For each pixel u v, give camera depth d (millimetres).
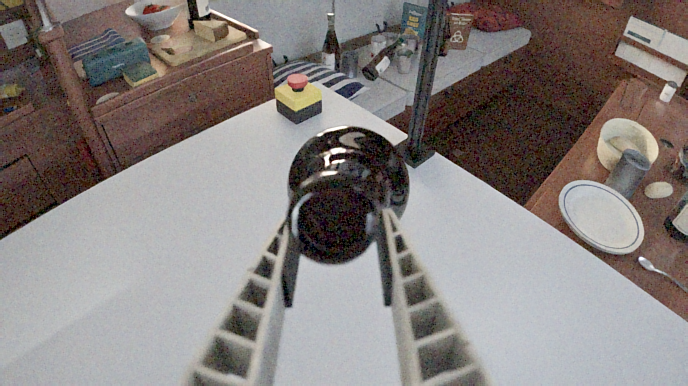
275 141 692
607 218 733
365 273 497
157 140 899
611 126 934
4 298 429
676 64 1643
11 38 1001
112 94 799
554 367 399
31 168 908
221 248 518
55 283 457
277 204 581
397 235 107
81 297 446
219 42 966
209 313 446
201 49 936
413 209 580
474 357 67
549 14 2142
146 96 799
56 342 395
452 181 627
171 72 820
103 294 453
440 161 663
